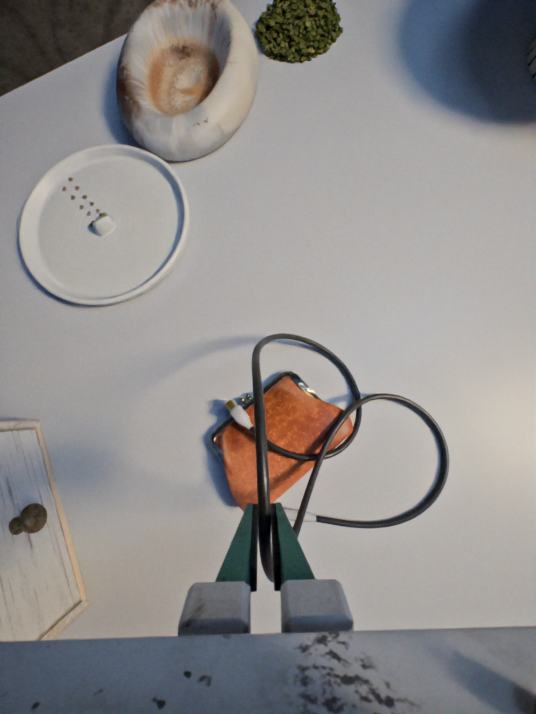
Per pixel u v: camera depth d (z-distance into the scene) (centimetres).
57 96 33.9
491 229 26.7
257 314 27.0
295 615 6.0
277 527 10.2
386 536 22.8
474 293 25.7
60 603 21.5
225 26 28.2
